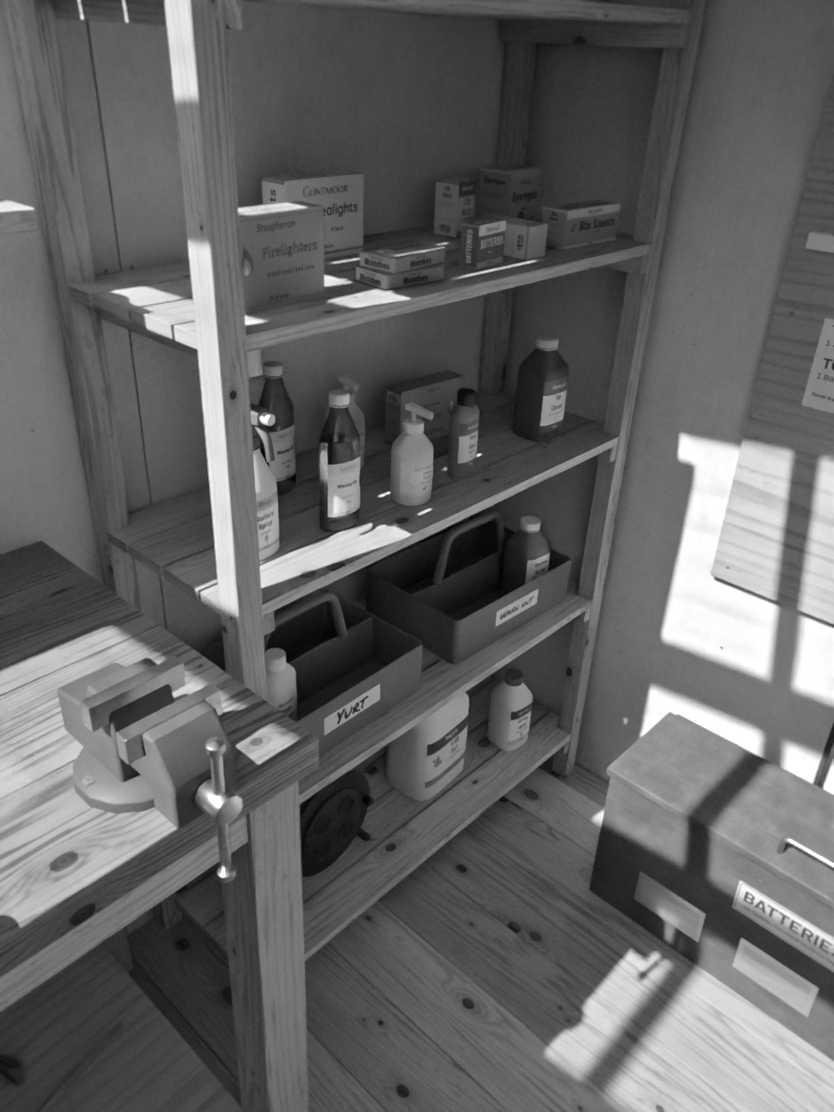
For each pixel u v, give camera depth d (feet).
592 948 5.891
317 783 4.715
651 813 5.620
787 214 4.845
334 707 4.809
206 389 3.375
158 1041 4.620
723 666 6.097
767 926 5.297
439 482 5.064
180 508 4.663
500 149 5.645
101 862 2.671
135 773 2.874
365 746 4.973
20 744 3.095
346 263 4.433
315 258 3.750
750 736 6.145
